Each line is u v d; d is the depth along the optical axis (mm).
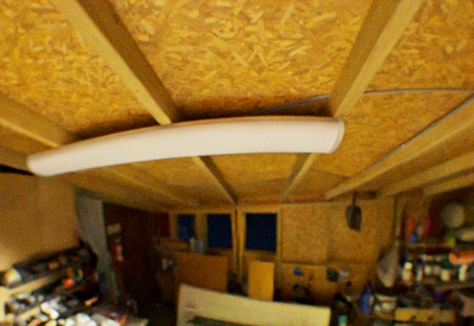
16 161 836
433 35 282
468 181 1238
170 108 641
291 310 2048
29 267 903
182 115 759
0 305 684
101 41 285
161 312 3077
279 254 2612
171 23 349
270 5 312
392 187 1797
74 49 354
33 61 337
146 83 469
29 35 256
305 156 1068
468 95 431
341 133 614
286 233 2629
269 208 2616
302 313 1995
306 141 666
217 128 645
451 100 490
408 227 1608
